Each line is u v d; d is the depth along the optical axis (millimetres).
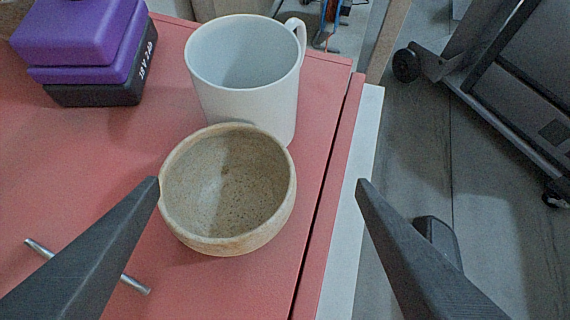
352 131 310
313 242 243
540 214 1227
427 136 1423
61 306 66
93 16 249
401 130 1436
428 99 1562
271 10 1572
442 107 1534
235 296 204
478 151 1389
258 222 220
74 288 70
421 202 1228
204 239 161
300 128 289
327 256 239
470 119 1497
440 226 1057
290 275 213
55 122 277
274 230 177
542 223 1206
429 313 73
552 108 1117
